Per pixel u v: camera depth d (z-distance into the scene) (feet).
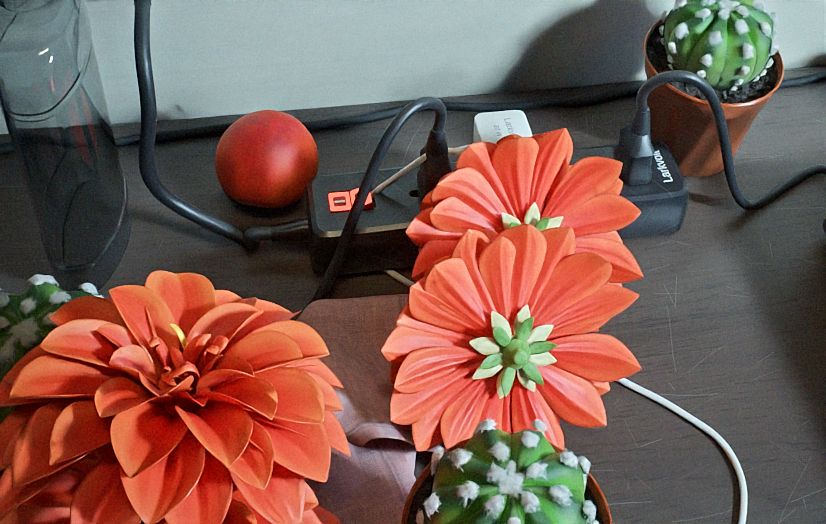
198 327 1.294
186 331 1.305
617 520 1.724
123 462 1.093
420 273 1.804
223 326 1.305
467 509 1.342
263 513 1.160
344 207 1.964
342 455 1.709
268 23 2.136
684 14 2.089
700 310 2.028
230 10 2.094
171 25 2.087
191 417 1.167
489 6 2.232
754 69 2.087
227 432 1.147
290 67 2.226
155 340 1.239
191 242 2.017
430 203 1.845
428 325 1.712
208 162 2.158
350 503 1.646
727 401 1.897
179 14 2.074
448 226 1.828
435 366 1.683
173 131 2.181
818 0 2.435
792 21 2.463
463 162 1.816
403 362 1.654
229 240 2.030
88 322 1.226
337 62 2.245
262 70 2.215
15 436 1.153
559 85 2.437
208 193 2.103
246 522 1.222
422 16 2.211
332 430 1.292
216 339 1.259
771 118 2.417
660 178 2.095
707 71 2.062
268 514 1.166
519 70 2.377
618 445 1.816
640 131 2.020
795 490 1.792
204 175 2.134
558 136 1.816
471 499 1.342
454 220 1.823
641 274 1.901
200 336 1.260
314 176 2.075
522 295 1.738
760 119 2.411
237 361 1.226
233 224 2.057
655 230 2.110
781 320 2.032
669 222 2.104
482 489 1.349
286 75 2.238
